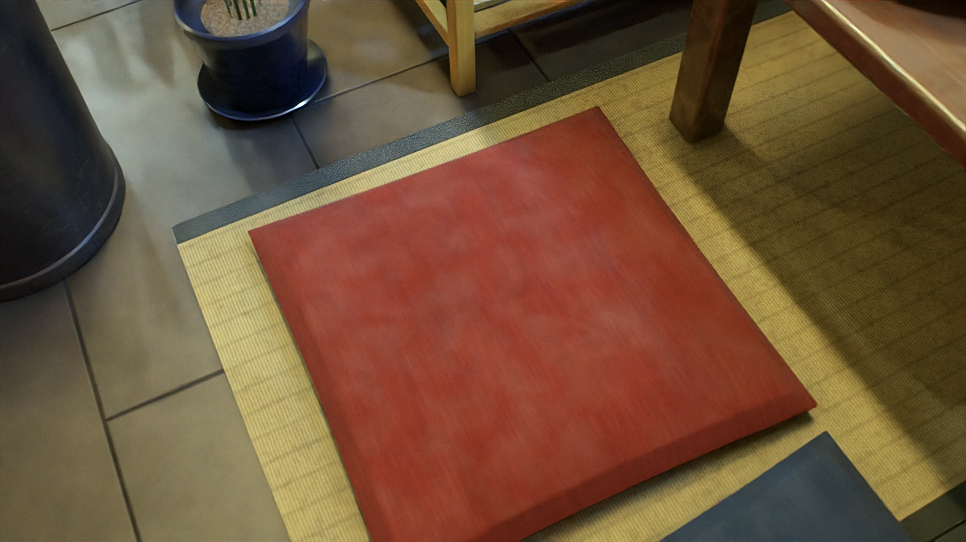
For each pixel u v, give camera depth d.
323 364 0.848
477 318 0.857
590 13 1.181
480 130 1.062
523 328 0.851
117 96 1.116
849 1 0.686
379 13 1.190
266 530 0.803
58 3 1.224
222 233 0.986
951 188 1.000
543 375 0.823
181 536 0.801
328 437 0.849
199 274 0.956
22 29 0.791
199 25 1.008
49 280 0.948
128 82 1.130
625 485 0.787
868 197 0.995
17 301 0.947
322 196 1.012
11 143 0.817
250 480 0.830
